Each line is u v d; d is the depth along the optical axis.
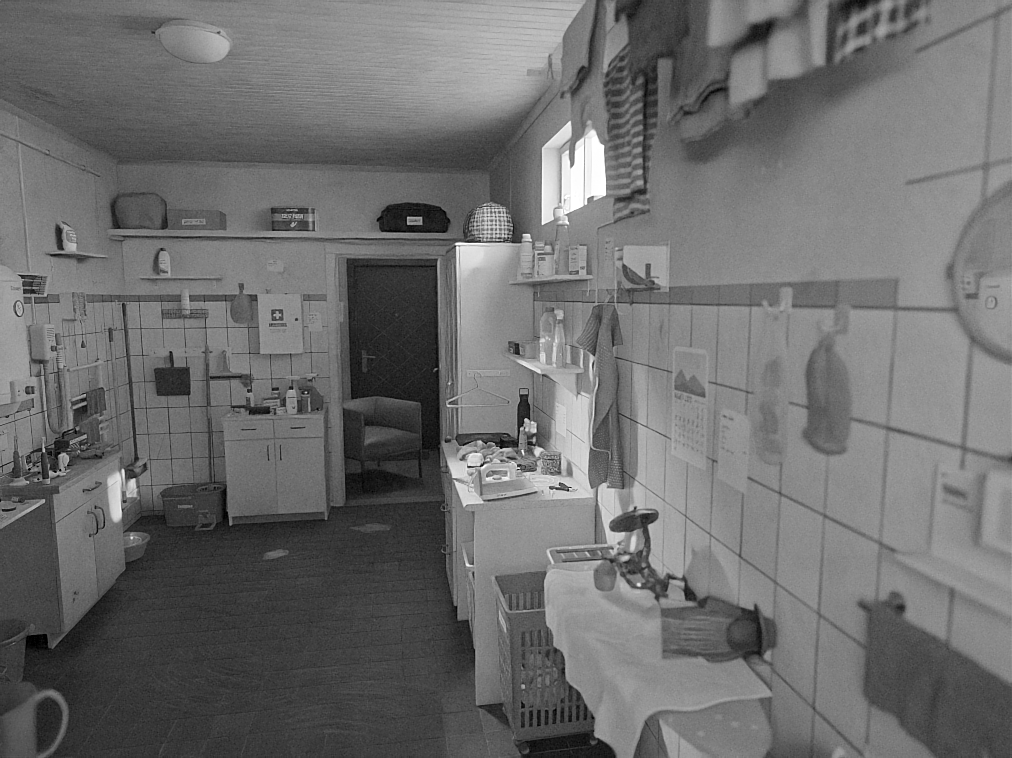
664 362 2.117
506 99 3.543
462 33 2.654
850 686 1.288
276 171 5.252
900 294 1.138
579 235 3.009
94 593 3.694
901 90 1.125
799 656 1.448
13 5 2.384
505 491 2.897
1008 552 0.883
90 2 2.363
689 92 1.488
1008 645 0.954
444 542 4.789
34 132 3.881
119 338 5.036
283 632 3.509
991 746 0.886
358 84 3.285
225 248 5.256
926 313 1.084
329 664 3.201
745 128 1.611
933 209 1.066
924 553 1.071
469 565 3.249
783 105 1.457
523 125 4.038
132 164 5.069
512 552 2.817
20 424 3.657
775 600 1.535
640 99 1.753
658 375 2.167
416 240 5.472
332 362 5.481
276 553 4.590
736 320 1.674
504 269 3.920
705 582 1.877
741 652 1.512
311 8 2.420
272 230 5.093
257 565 4.390
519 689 2.477
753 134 1.577
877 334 1.194
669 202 2.052
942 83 1.042
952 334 1.035
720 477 1.773
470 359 3.950
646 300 2.251
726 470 1.740
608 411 2.552
